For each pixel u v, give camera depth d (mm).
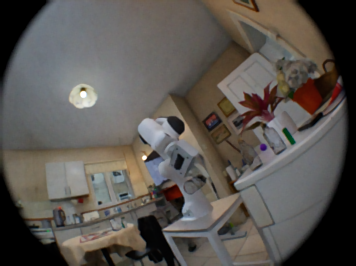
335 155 134
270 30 672
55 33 835
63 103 1587
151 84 2170
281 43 686
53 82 1255
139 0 1002
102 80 1661
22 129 1381
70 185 1811
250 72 1545
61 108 1629
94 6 848
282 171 227
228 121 2109
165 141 420
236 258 757
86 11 849
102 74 1585
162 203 2601
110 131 2726
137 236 887
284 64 448
